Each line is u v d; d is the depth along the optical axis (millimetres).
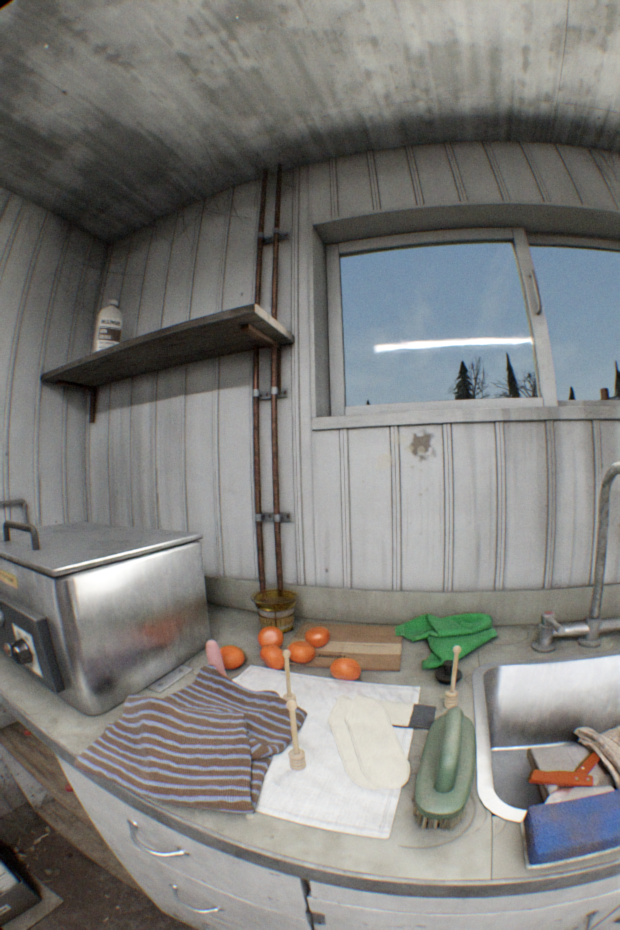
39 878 312
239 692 509
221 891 274
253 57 458
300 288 906
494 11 262
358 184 854
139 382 1074
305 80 553
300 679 578
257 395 892
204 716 395
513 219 790
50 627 400
